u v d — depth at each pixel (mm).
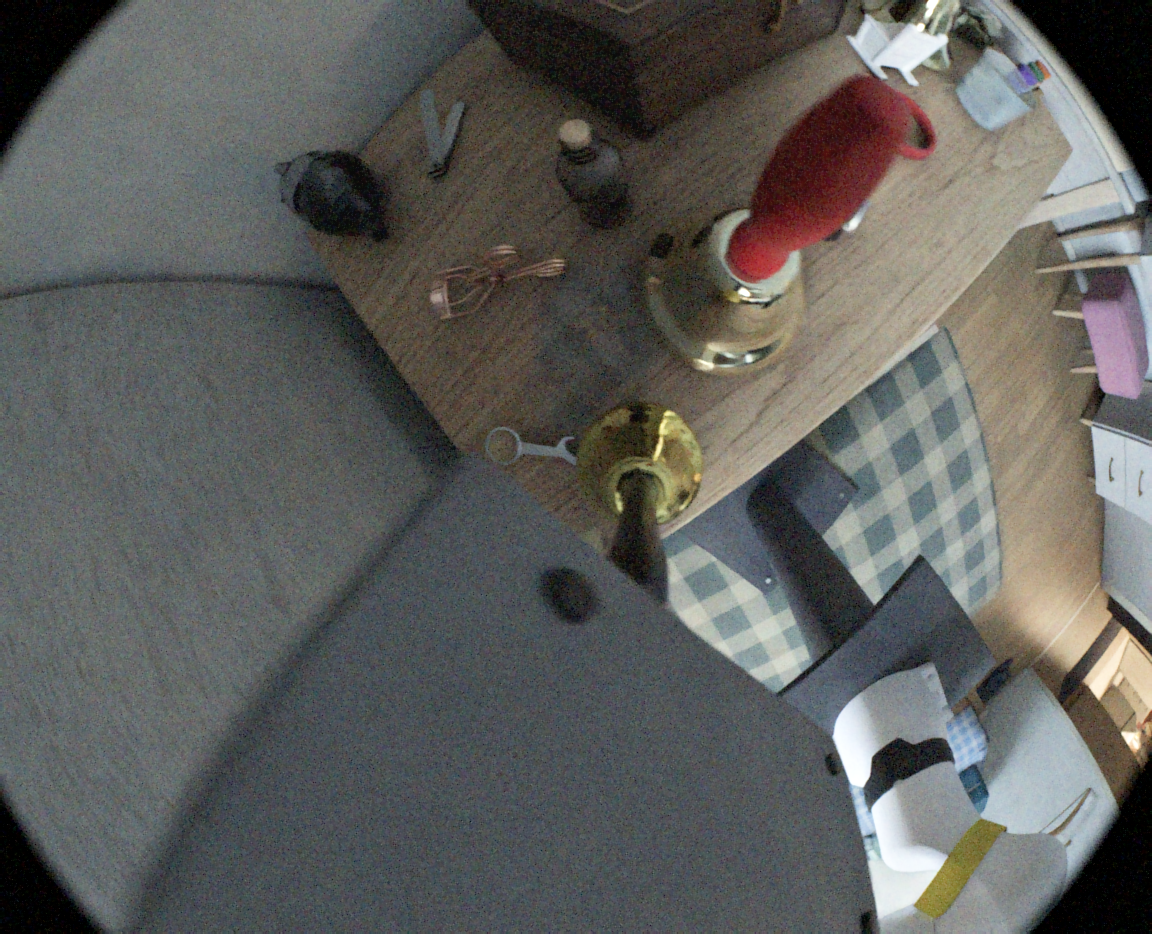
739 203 194
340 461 280
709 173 193
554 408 273
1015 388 634
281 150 189
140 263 145
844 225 157
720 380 235
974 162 97
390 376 409
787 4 70
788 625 1135
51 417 67
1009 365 626
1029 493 681
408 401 410
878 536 962
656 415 207
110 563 90
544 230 236
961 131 89
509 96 204
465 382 286
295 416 262
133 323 141
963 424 762
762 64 137
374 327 295
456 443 303
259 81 107
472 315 269
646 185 208
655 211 213
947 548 876
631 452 179
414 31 154
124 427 122
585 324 249
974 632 248
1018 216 93
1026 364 584
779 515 824
